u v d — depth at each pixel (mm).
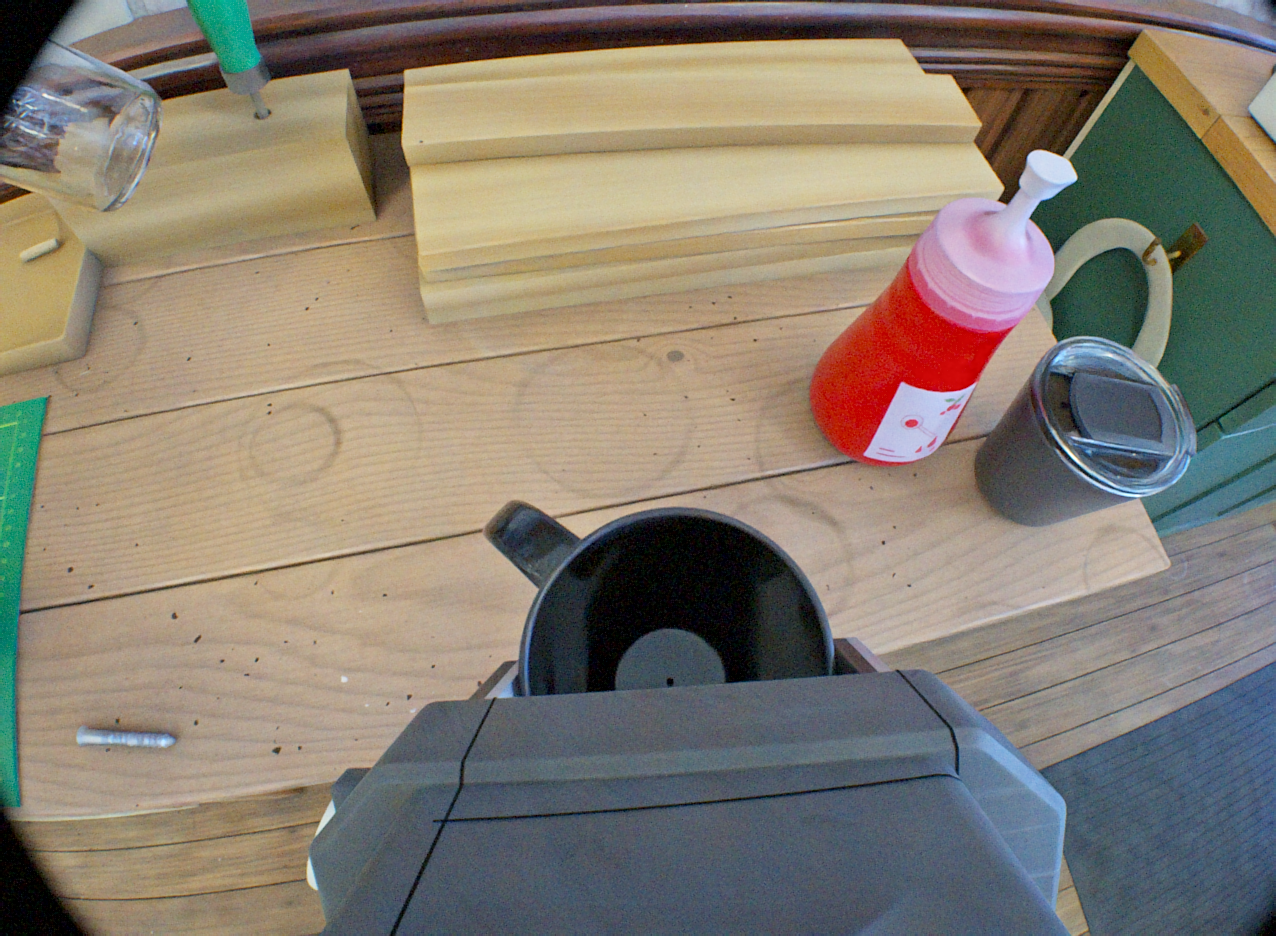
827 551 360
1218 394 537
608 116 378
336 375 378
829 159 404
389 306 402
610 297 416
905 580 357
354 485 350
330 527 338
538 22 430
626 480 366
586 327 409
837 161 404
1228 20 531
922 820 77
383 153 459
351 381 377
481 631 324
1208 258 521
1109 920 986
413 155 362
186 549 325
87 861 875
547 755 95
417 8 397
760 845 75
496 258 359
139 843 904
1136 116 557
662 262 397
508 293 387
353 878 95
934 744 92
